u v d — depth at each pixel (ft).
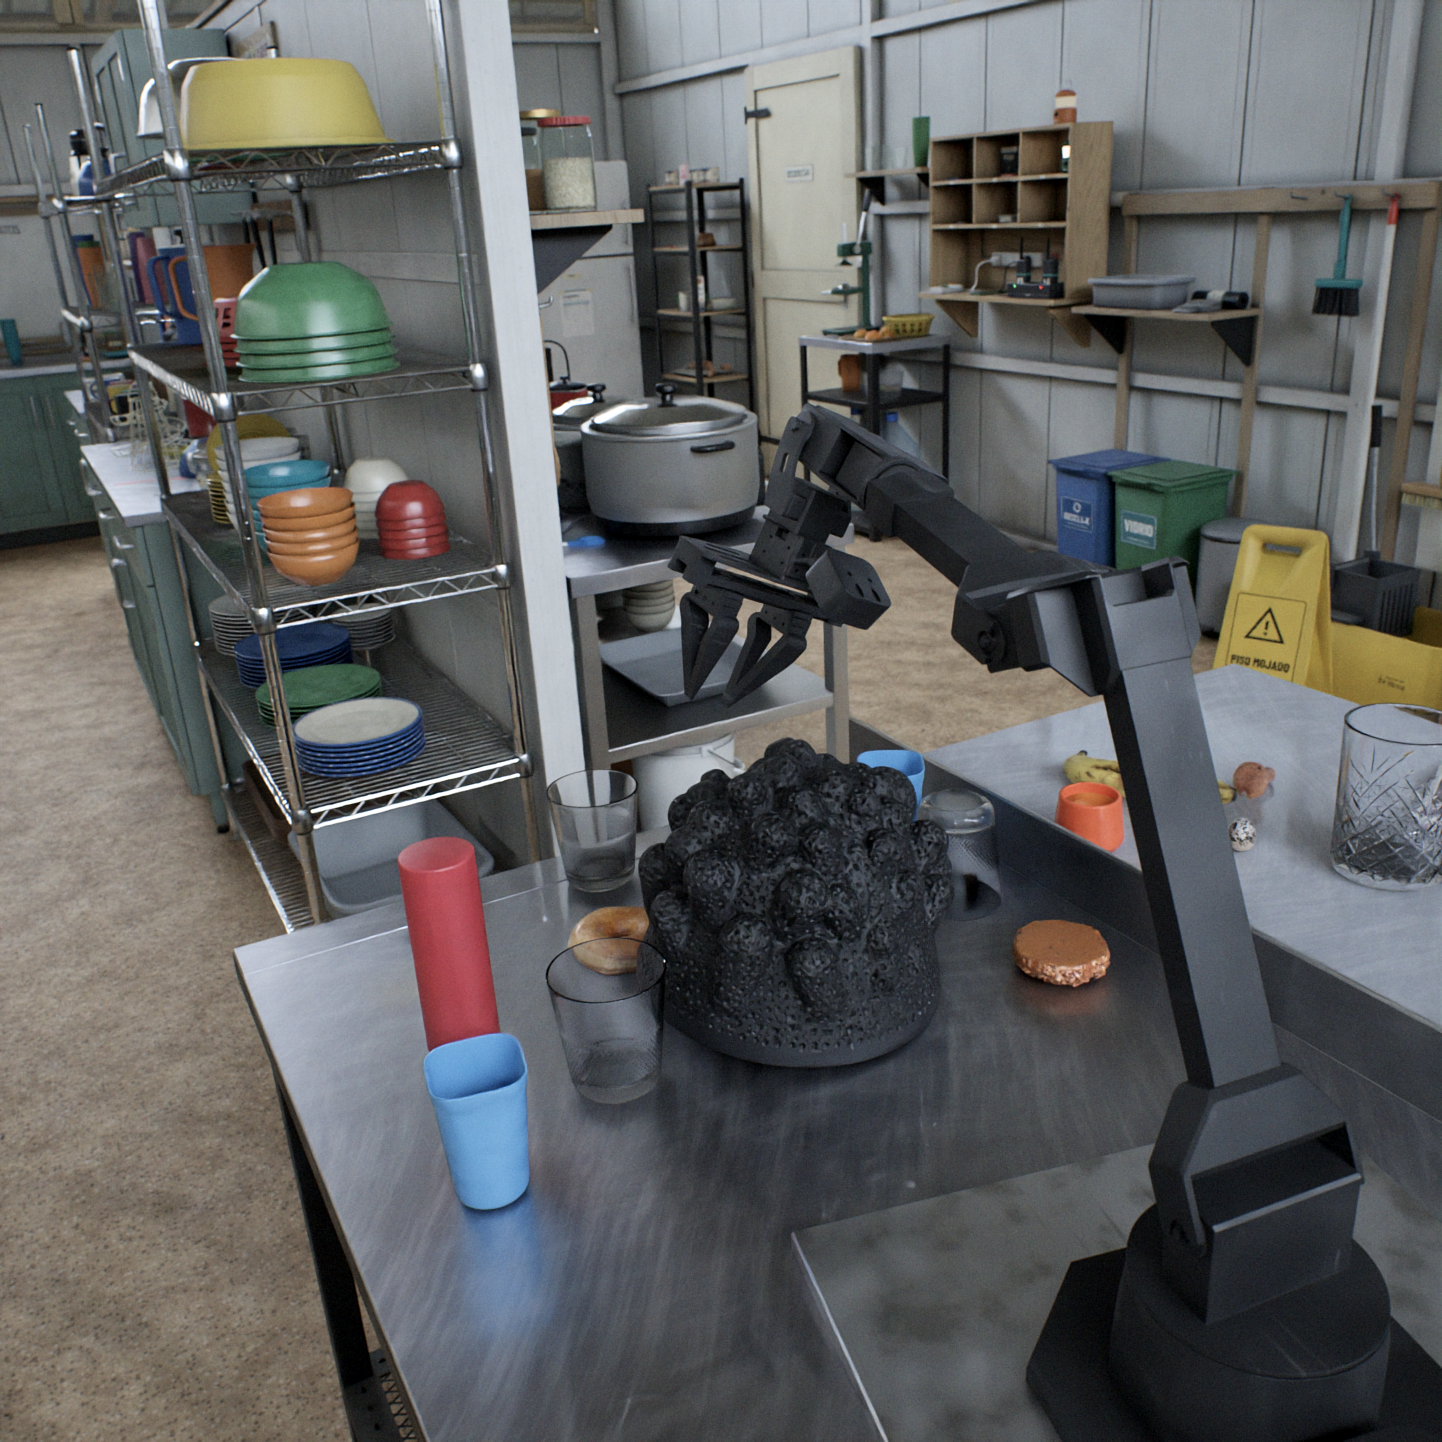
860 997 3.229
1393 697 12.209
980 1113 3.082
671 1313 2.580
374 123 7.074
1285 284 14.517
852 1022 3.227
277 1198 7.218
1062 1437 2.212
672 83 25.236
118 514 10.814
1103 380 16.972
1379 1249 2.568
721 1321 2.555
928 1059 3.283
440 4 6.688
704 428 8.390
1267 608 11.942
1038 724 5.254
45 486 22.527
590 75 26.950
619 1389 2.421
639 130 26.815
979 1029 3.388
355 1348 4.442
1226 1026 2.107
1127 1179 2.784
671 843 3.297
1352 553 14.089
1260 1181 2.114
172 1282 6.685
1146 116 15.660
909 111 19.381
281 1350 6.244
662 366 25.438
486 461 7.507
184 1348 6.287
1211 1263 2.049
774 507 3.084
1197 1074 2.125
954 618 2.386
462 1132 2.756
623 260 25.849
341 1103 3.249
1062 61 16.609
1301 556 11.719
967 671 14.378
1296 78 13.860
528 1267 2.713
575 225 7.358
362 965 3.844
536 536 7.706
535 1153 3.038
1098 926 3.819
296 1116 3.233
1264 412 15.125
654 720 8.884
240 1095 8.091
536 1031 3.488
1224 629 12.210
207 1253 6.861
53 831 11.834
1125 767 2.155
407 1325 2.588
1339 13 13.292
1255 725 5.123
